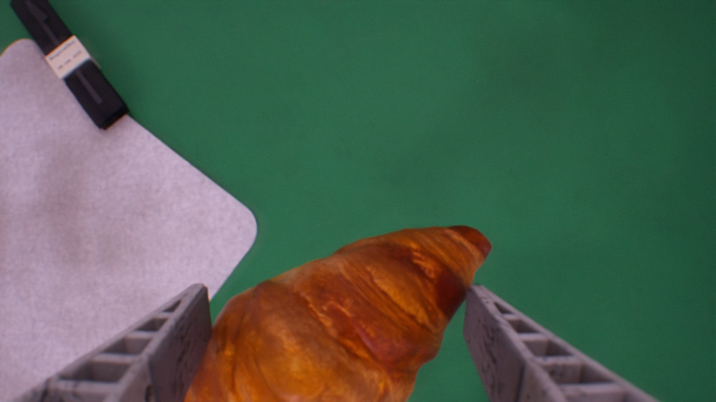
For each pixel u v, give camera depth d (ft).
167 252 1.164
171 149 1.231
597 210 1.119
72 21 1.342
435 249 0.483
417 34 1.247
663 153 1.135
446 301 0.468
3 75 1.312
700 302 1.055
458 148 1.175
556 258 1.104
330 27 1.269
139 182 1.207
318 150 1.200
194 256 1.157
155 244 1.170
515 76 1.203
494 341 0.400
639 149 1.141
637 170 1.131
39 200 1.219
